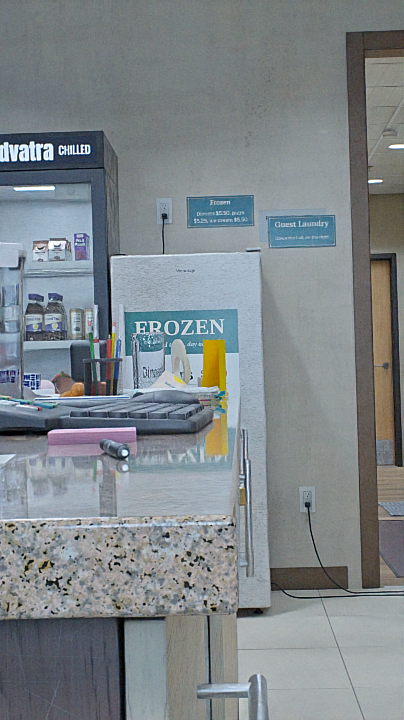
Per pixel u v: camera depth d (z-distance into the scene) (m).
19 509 0.573
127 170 5.972
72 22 5.988
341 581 5.908
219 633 1.744
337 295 5.936
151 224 5.965
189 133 5.965
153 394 1.802
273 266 5.946
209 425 1.501
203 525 0.527
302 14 5.957
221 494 0.619
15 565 0.529
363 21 5.949
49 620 0.548
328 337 5.935
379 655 4.505
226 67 5.964
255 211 5.952
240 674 4.278
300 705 3.857
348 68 5.932
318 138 5.948
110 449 0.940
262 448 5.268
